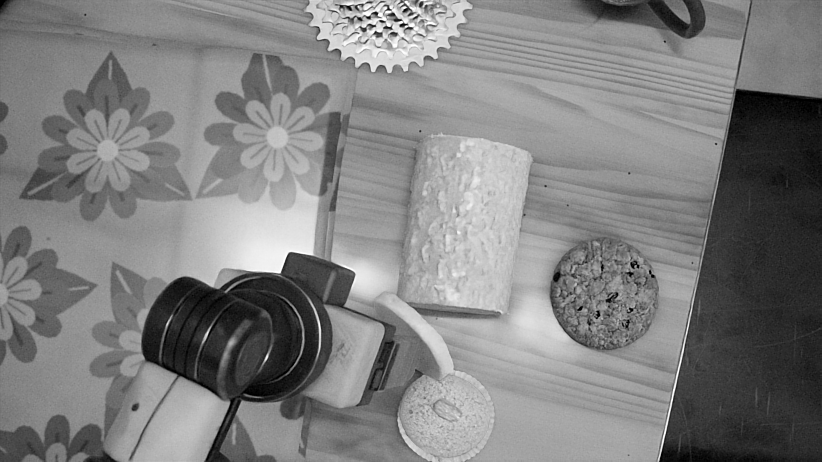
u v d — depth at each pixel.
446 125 0.984
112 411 0.948
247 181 0.972
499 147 0.901
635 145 0.986
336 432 0.954
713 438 1.253
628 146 0.985
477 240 0.893
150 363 0.584
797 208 1.280
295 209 0.970
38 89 0.976
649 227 0.978
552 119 0.987
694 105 0.991
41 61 0.979
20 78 0.977
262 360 0.605
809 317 1.267
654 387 0.964
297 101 0.980
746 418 1.255
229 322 0.571
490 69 0.990
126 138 0.973
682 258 0.976
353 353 0.669
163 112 0.976
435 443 0.939
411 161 0.980
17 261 0.960
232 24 0.990
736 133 1.289
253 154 0.974
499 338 0.966
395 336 0.753
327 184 0.973
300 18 0.991
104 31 0.986
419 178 0.918
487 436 0.945
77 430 0.946
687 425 1.253
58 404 0.948
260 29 0.990
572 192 0.980
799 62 1.770
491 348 0.965
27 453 0.943
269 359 0.614
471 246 0.891
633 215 0.979
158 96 0.978
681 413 1.254
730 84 0.993
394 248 0.972
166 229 0.966
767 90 1.764
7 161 0.969
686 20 0.999
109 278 0.960
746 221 1.277
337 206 0.975
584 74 0.991
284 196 0.971
